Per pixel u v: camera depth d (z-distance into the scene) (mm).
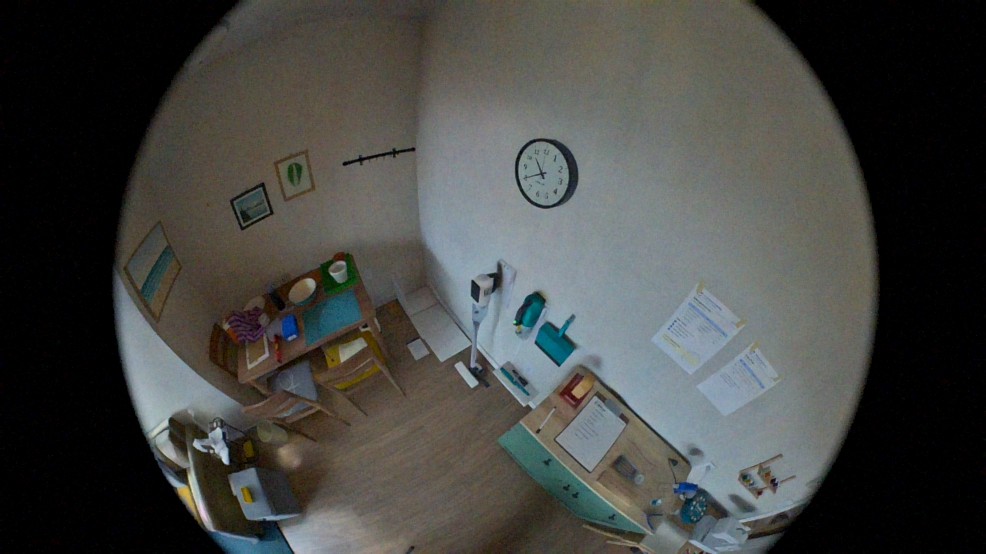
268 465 699
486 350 1862
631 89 375
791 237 183
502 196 976
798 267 177
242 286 961
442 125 1086
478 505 1006
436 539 753
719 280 406
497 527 881
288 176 905
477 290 1049
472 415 1525
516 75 605
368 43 656
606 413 795
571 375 934
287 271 1250
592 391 878
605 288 748
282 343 925
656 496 470
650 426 742
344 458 1055
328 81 697
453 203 1335
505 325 1427
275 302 998
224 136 375
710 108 241
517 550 732
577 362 1015
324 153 1011
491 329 1614
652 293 603
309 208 1156
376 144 1229
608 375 876
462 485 1111
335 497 789
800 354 170
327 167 1087
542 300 990
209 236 584
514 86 641
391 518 809
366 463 1083
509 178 895
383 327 1987
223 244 711
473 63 701
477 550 721
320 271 1404
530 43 480
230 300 895
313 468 893
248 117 448
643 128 417
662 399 664
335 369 845
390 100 1067
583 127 551
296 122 735
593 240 714
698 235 424
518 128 736
